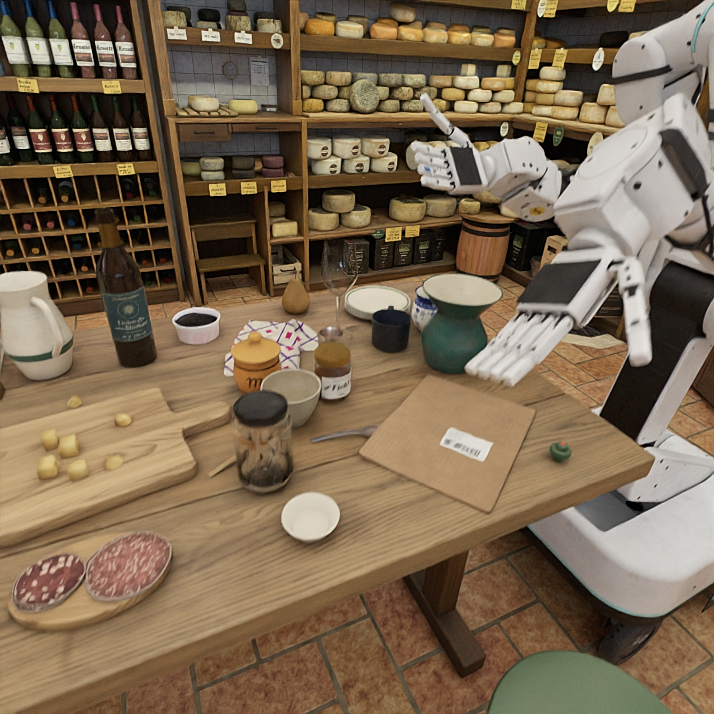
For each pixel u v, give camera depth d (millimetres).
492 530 680
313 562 604
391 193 3560
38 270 2700
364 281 3303
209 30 2365
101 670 490
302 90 2666
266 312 1192
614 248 468
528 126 3066
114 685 500
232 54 2724
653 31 899
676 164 493
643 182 475
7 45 2121
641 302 406
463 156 872
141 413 806
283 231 2949
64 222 2591
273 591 570
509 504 697
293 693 1159
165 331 1092
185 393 895
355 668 1212
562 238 2994
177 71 2656
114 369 956
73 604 531
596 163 505
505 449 790
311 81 2646
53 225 2483
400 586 1406
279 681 1180
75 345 1026
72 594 541
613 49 2595
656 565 1059
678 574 1049
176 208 2841
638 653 1269
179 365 975
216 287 3169
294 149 2818
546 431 841
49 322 829
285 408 649
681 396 1069
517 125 3147
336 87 2746
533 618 1339
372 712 1131
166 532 634
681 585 1064
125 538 598
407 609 1348
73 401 841
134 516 654
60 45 2190
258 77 2830
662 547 1100
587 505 1409
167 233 2848
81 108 2557
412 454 770
